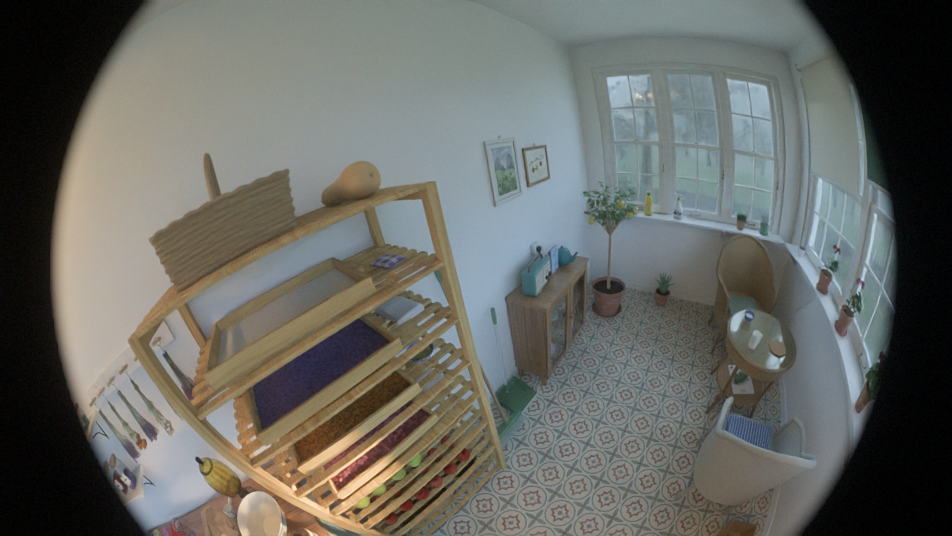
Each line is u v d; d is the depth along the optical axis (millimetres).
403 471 815
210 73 360
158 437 275
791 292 1103
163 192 362
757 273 1411
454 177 1239
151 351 196
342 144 811
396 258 744
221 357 421
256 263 662
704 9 601
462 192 1296
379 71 828
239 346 459
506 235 1632
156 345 358
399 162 1005
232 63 408
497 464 1281
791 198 1048
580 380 1852
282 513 437
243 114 515
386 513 665
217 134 467
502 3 1086
